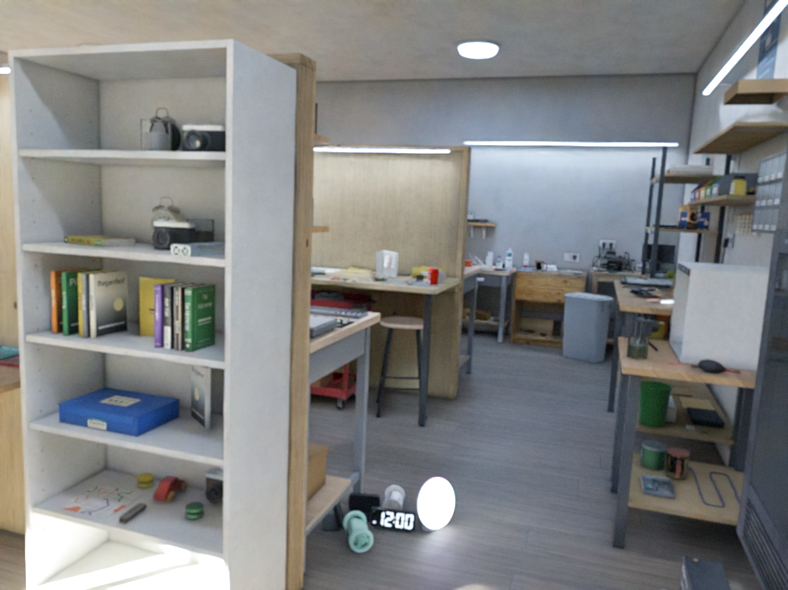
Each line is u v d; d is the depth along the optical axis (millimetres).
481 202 6759
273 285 1779
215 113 1881
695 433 2978
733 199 2816
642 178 6224
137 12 4832
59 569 2013
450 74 6524
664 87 6069
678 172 4050
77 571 2019
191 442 1756
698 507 2424
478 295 6886
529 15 4484
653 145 6158
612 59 5616
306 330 1988
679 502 2460
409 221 4300
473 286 4901
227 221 1553
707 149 3649
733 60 3565
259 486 1799
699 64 5656
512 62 5891
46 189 1845
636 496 2496
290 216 1842
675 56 5419
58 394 1951
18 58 1723
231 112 1514
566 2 4178
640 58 5538
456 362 4322
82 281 1784
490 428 3790
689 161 5966
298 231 1877
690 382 3924
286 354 1891
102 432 1801
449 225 4214
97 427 1819
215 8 4645
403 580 2196
